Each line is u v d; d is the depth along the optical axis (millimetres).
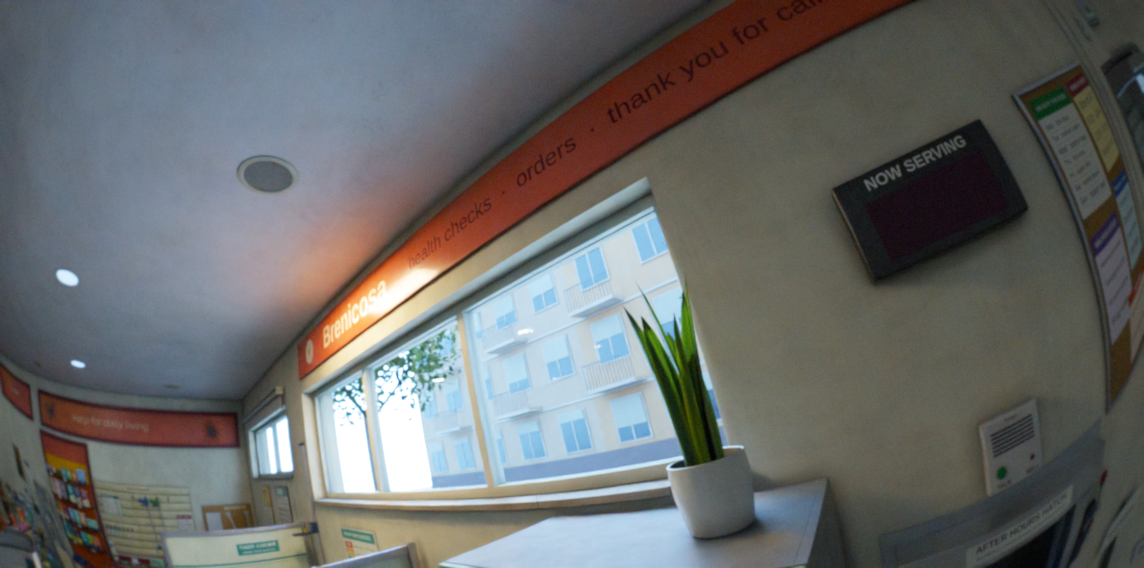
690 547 588
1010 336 523
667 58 1072
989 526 426
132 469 2689
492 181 1468
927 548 511
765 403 833
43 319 1102
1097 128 267
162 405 3368
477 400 1530
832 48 798
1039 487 385
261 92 916
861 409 706
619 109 1156
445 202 1671
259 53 799
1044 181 468
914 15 654
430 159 1445
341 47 895
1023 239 513
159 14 500
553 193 1272
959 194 578
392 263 1861
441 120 1275
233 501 3666
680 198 1023
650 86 1098
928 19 630
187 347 2377
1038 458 407
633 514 919
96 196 849
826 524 557
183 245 1374
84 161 679
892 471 643
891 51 704
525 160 1374
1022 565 448
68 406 2052
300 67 900
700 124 1008
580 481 1201
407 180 1520
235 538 1969
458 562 769
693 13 1050
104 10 285
